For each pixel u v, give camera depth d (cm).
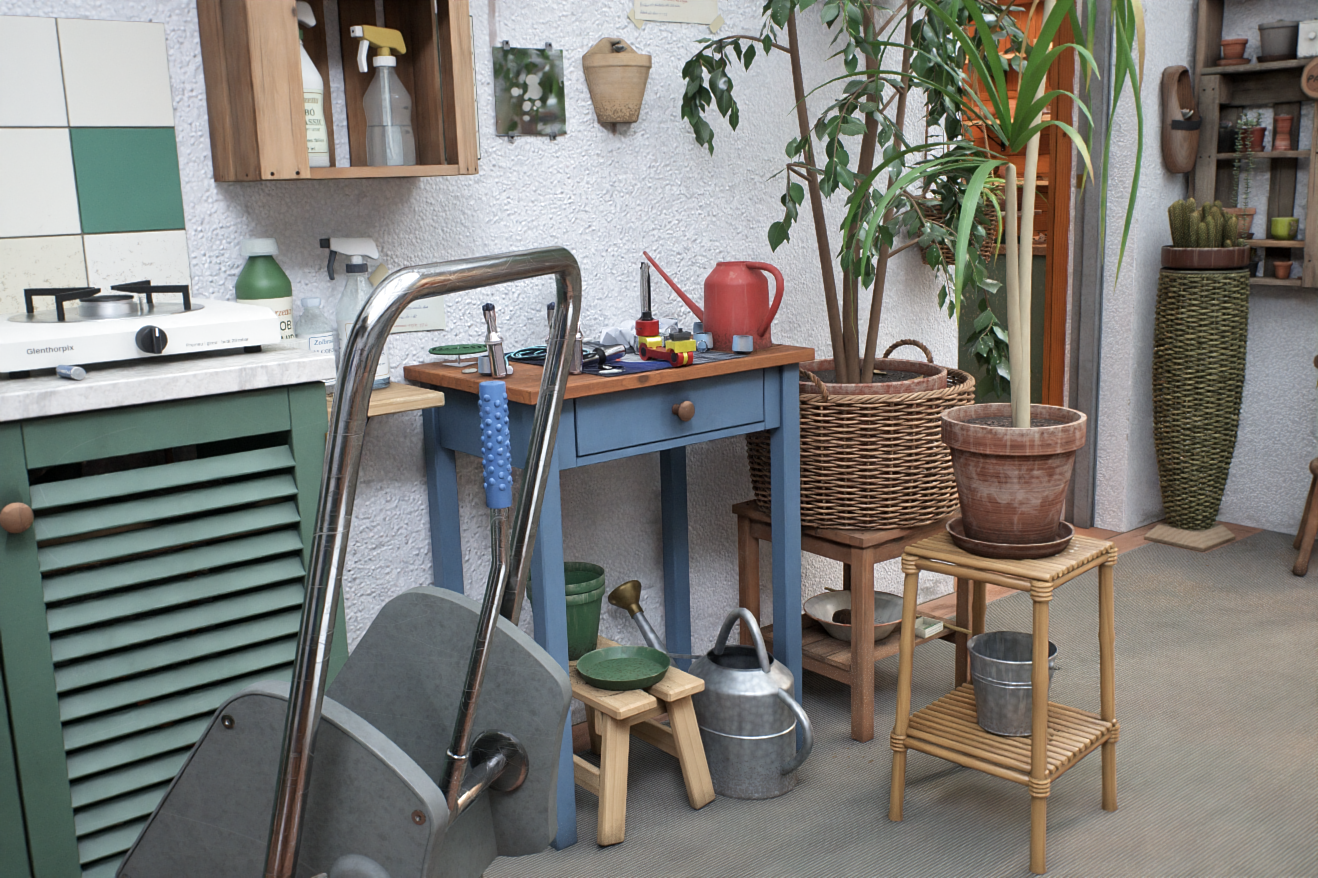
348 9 203.5
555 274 99.3
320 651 78.4
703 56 238.9
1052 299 388.9
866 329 292.5
